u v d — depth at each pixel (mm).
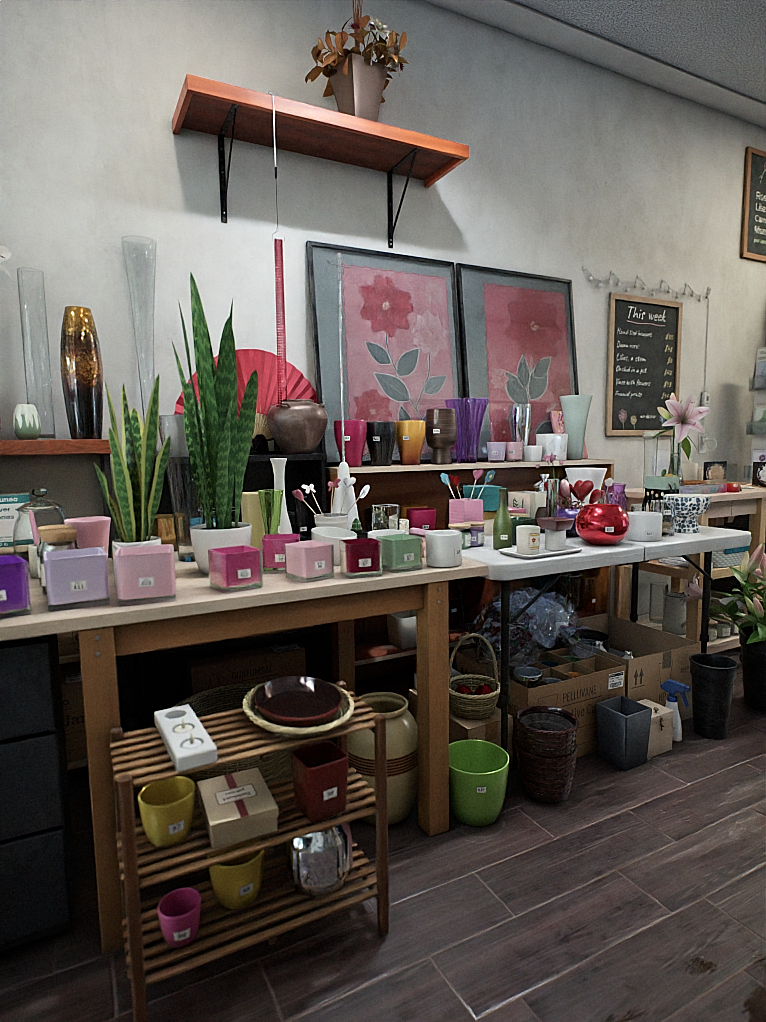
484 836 1687
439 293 2676
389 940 1337
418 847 1645
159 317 2183
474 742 1868
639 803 1831
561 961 1276
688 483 2773
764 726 2312
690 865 1560
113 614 1253
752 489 2914
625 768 2006
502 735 1873
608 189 3099
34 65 1944
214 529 1624
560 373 2988
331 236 2449
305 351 2444
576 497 2307
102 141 2050
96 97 2031
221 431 1573
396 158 2411
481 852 1621
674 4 2598
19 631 1178
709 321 3548
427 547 1678
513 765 2058
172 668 2297
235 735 1259
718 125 3429
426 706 1657
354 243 2497
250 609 1414
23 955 1312
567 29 2723
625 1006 1172
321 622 1500
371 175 2504
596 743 2144
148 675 2259
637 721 2004
